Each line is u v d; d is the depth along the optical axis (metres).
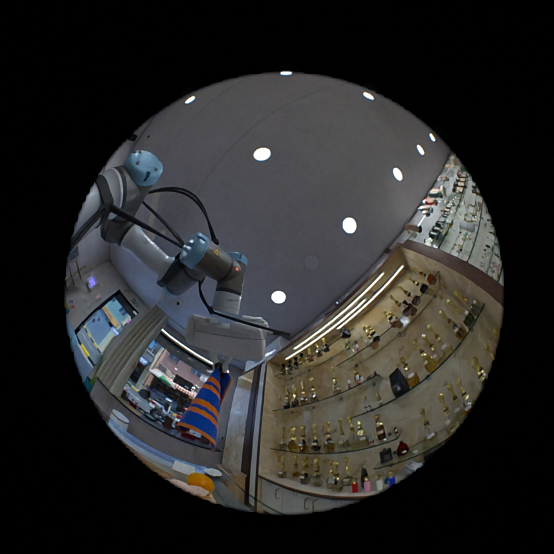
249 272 1.498
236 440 0.790
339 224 1.197
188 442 0.547
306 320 1.865
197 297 1.685
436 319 0.456
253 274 1.511
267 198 1.078
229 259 0.234
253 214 1.163
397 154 0.512
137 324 1.104
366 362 0.830
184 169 0.741
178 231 1.176
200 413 0.106
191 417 0.091
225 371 0.225
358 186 0.938
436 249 0.451
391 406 0.414
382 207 1.019
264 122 0.518
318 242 1.313
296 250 1.366
